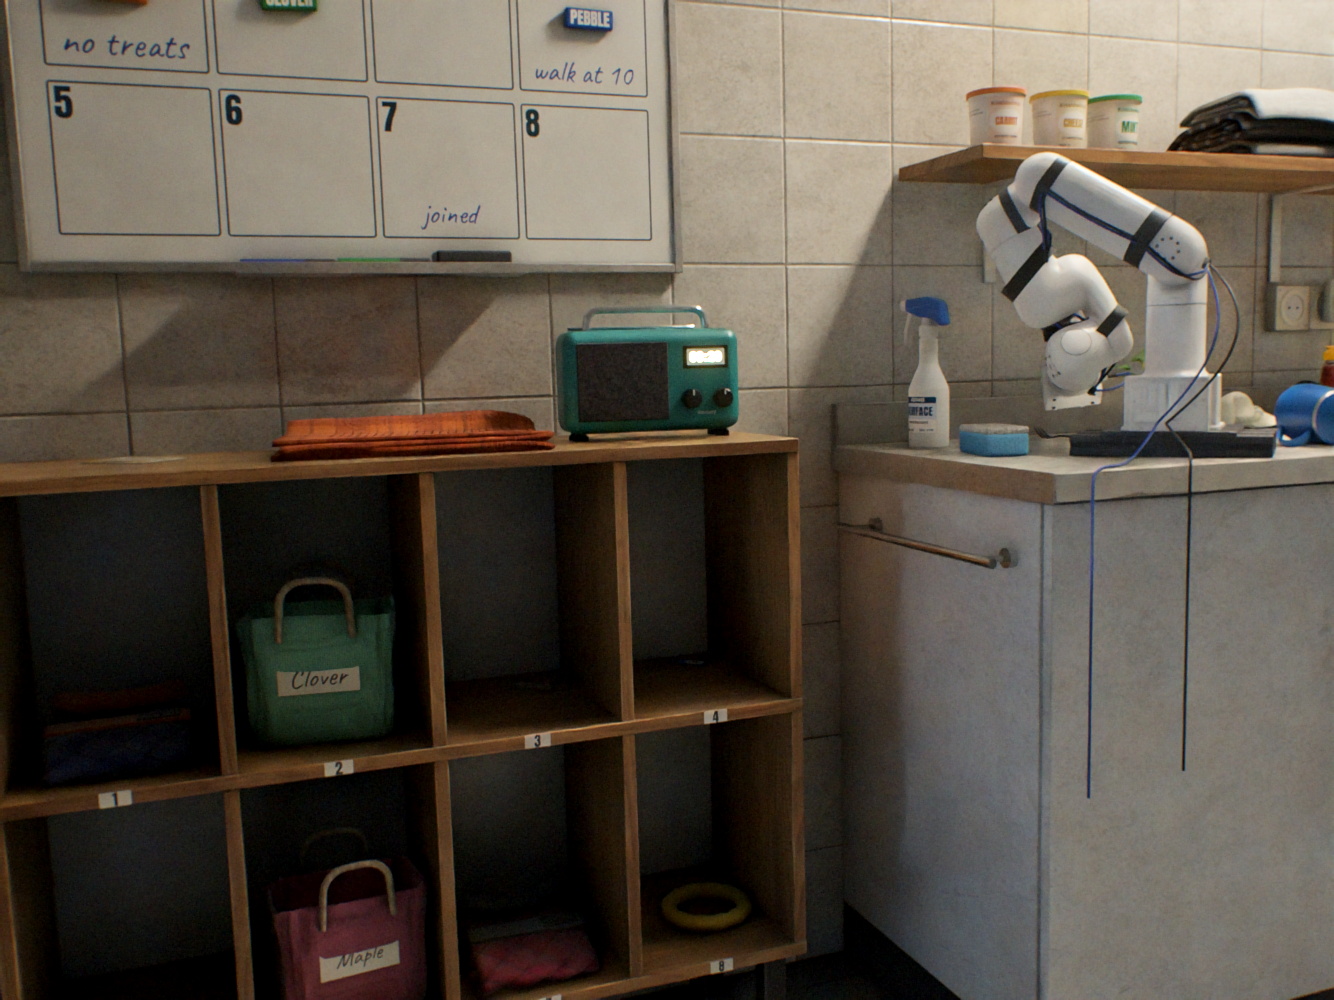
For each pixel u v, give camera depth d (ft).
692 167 6.410
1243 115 6.830
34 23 5.242
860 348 6.875
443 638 6.166
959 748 5.921
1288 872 5.861
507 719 5.524
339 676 5.180
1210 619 5.522
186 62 5.467
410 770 5.900
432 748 5.139
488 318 6.111
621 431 5.787
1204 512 5.444
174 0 5.424
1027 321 6.025
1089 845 5.408
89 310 5.470
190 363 5.642
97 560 5.559
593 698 5.831
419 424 5.735
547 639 6.362
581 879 6.293
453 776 6.259
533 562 6.292
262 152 5.618
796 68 6.561
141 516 5.606
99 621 5.589
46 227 5.338
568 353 5.653
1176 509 5.386
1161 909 5.597
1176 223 5.378
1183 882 5.628
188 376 5.645
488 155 5.985
